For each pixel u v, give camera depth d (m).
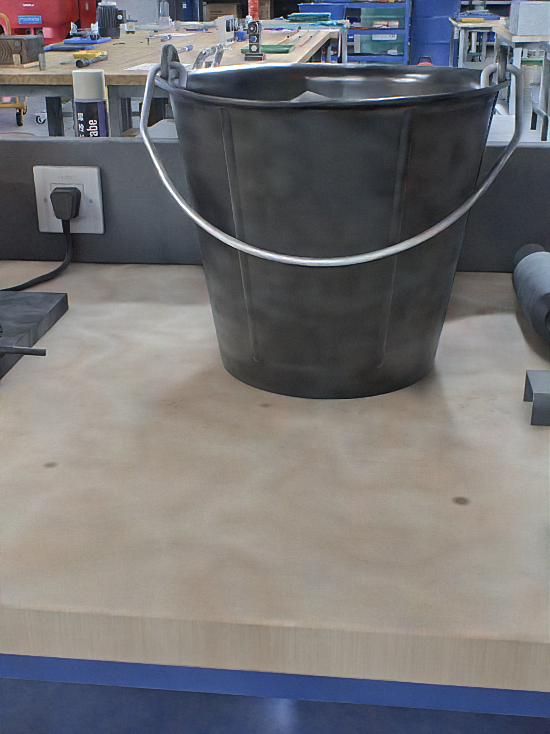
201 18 10.225
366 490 0.693
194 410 0.823
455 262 0.855
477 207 1.164
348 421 0.800
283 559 0.612
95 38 5.433
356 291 0.787
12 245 1.251
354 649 0.555
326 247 0.765
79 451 0.753
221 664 0.570
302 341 0.814
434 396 0.846
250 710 1.420
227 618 0.558
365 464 0.730
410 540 0.631
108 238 1.232
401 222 0.765
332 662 0.560
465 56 11.374
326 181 0.736
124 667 0.624
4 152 1.204
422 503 0.675
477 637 0.542
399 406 0.827
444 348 0.955
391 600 0.571
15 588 0.585
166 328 1.015
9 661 0.633
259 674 0.614
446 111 0.735
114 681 0.630
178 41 5.509
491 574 0.595
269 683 0.616
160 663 0.575
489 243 1.179
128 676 0.627
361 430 0.784
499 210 1.162
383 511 0.666
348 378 0.831
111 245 1.236
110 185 1.205
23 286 1.139
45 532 0.643
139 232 1.225
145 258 1.237
